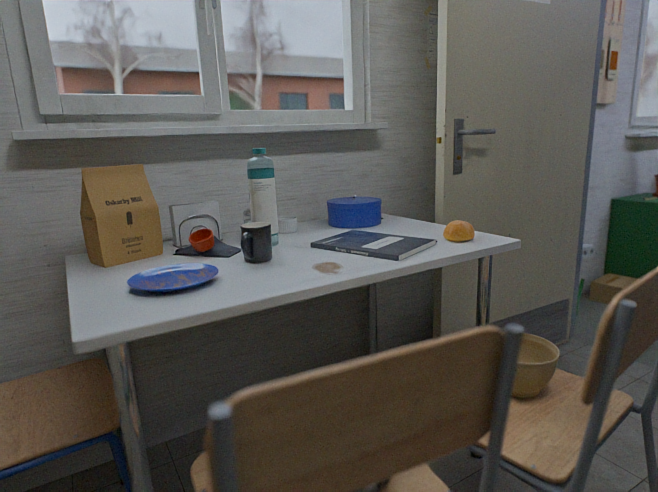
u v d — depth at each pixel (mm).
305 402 490
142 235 1253
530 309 2047
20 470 898
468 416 623
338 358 1978
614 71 2550
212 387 1692
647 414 992
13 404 1089
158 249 1297
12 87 1221
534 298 2045
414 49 1880
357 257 1183
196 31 1448
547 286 2076
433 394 577
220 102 1520
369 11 1738
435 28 1913
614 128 2754
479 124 1680
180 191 1499
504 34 1655
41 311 1356
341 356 1984
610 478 1373
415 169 2003
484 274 1331
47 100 1273
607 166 2792
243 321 1707
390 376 533
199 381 1660
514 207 1862
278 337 1800
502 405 609
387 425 558
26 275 1319
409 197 2015
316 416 503
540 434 901
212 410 427
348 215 1553
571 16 1809
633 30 2665
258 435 477
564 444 869
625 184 2941
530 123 1813
